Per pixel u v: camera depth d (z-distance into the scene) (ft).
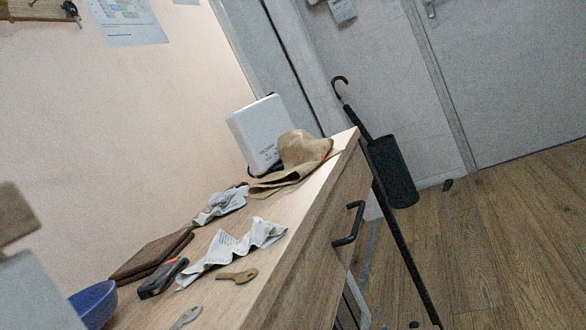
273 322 1.122
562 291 3.910
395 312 4.780
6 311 0.416
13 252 1.568
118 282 1.751
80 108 2.100
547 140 7.040
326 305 1.470
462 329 4.042
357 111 7.881
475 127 7.324
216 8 3.945
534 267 4.410
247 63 4.186
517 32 6.596
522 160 7.146
